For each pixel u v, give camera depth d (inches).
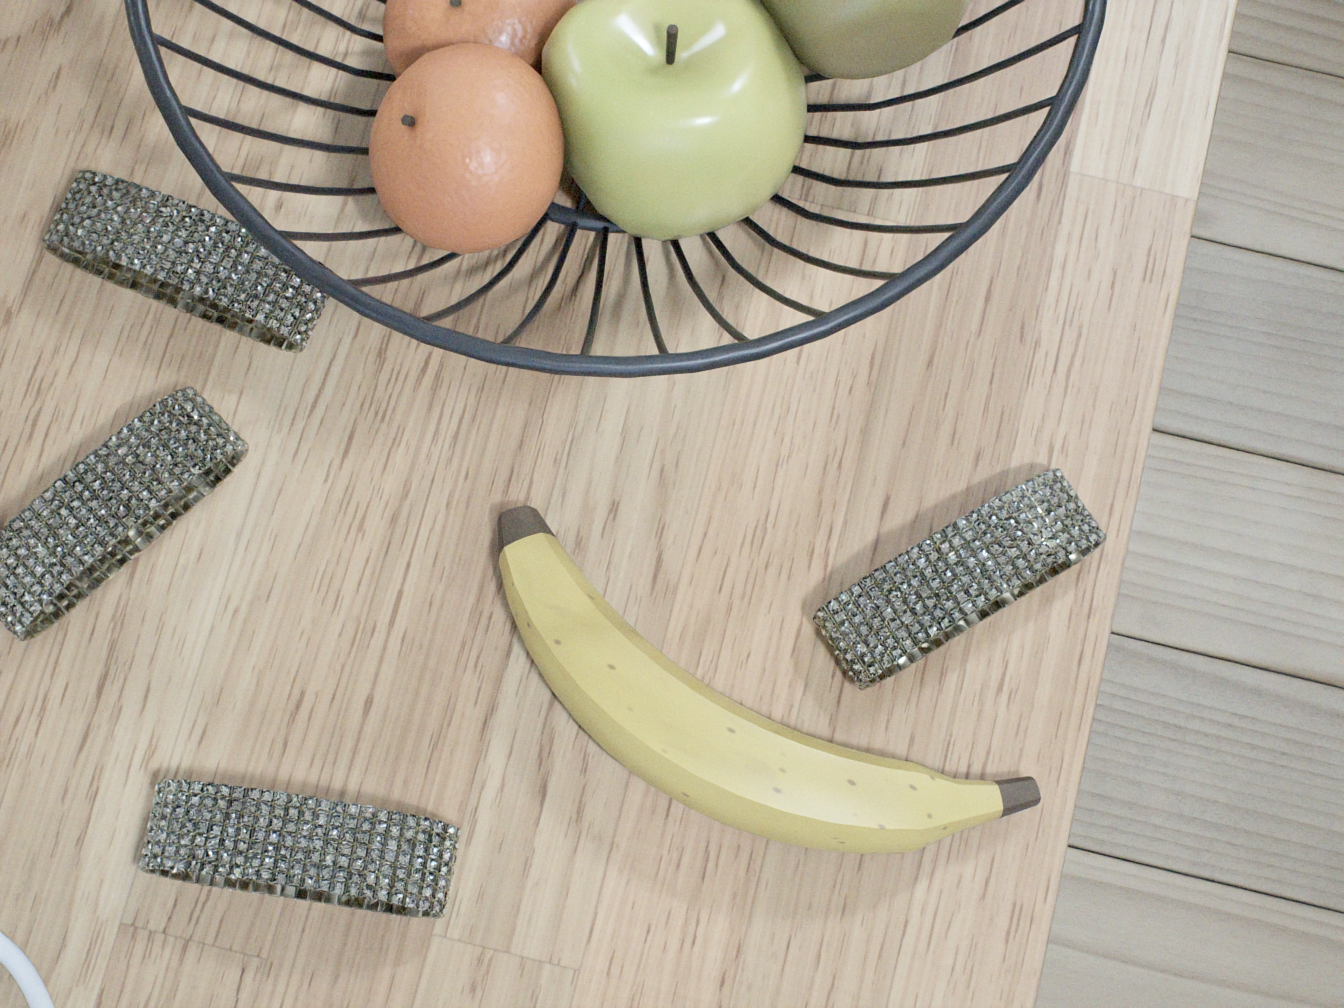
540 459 31.39
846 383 31.76
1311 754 66.93
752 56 29.91
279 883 28.92
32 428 31.37
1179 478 69.06
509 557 30.32
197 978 29.49
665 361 27.60
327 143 32.56
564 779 30.25
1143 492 68.92
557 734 30.40
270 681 30.52
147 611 30.74
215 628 30.69
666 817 30.14
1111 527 31.29
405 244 32.18
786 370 31.79
